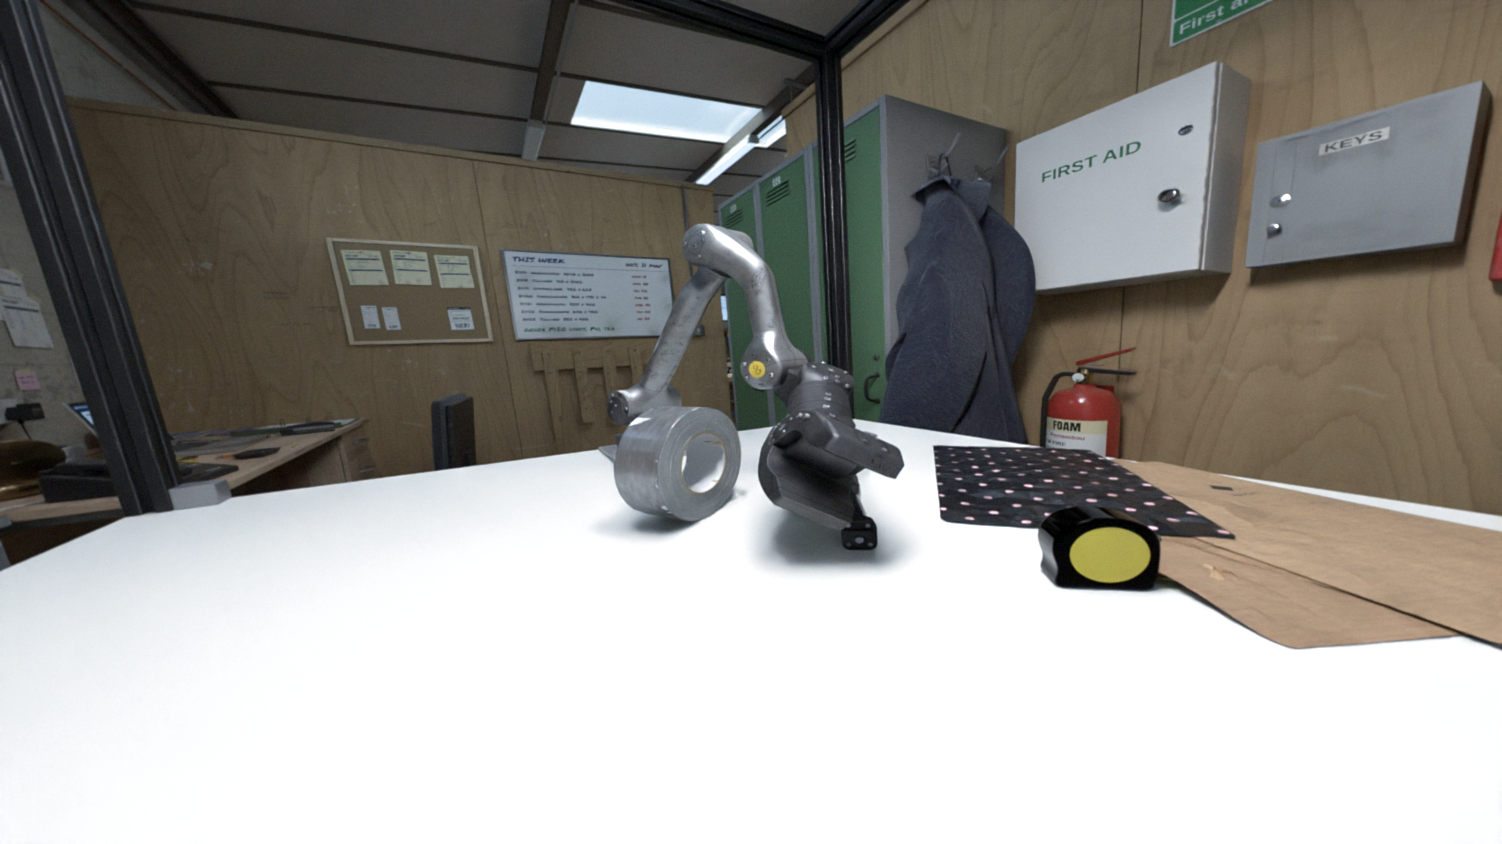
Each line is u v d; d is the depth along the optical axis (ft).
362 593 1.145
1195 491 1.583
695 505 1.512
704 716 0.710
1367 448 2.762
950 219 3.600
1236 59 2.973
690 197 9.778
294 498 2.031
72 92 6.048
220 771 0.649
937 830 0.529
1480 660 0.756
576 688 0.782
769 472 1.229
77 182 1.749
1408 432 2.629
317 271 7.174
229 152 6.586
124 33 6.934
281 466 6.090
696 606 1.020
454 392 8.213
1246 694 0.707
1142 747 0.624
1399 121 2.359
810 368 1.746
